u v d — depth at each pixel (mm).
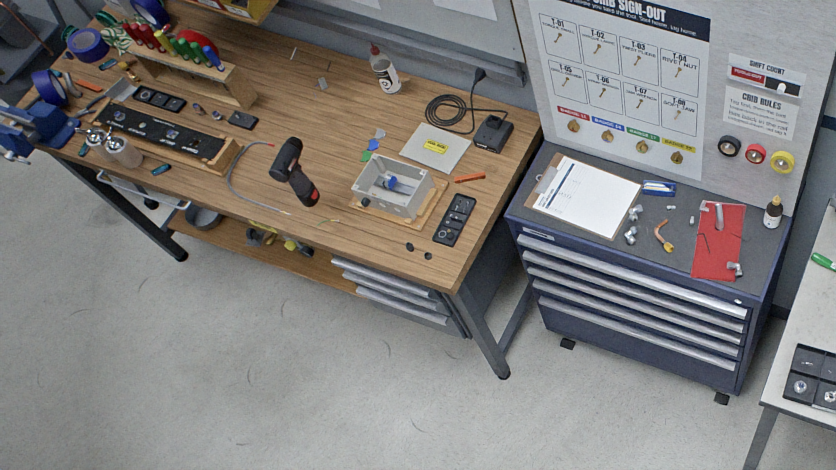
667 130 2128
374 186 2401
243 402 3100
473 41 2296
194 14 2718
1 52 2773
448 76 2566
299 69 2613
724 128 2033
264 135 2504
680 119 2066
